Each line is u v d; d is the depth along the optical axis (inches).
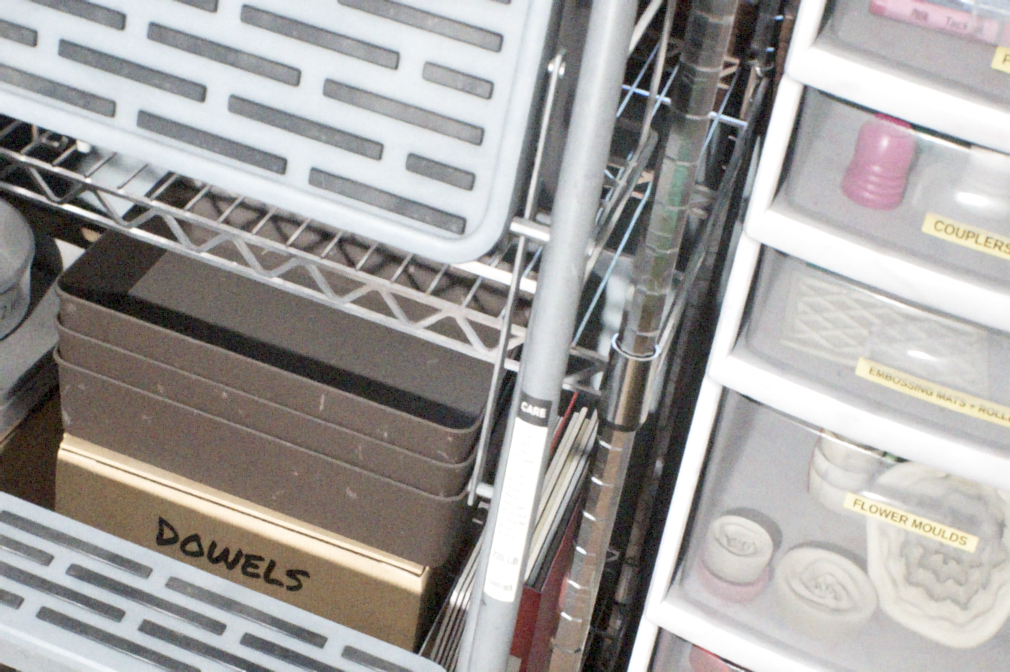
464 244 33.01
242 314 49.93
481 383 49.03
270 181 33.93
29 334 55.10
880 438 42.36
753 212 41.26
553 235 32.82
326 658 37.36
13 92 35.18
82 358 45.77
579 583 42.31
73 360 45.93
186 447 46.09
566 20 39.13
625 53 31.43
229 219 52.47
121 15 33.75
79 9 33.99
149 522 47.43
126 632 37.26
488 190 32.60
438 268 50.79
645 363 38.66
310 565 46.30
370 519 45.11
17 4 34.51
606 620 67.53
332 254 51.79
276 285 41.10
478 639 36.18
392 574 45.54
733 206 57.18
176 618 37.71
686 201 36.64
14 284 53.87
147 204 41.31
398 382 48.37
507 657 36.37
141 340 44.76
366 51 32.37
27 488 53.86
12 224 57.10
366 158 33.18
